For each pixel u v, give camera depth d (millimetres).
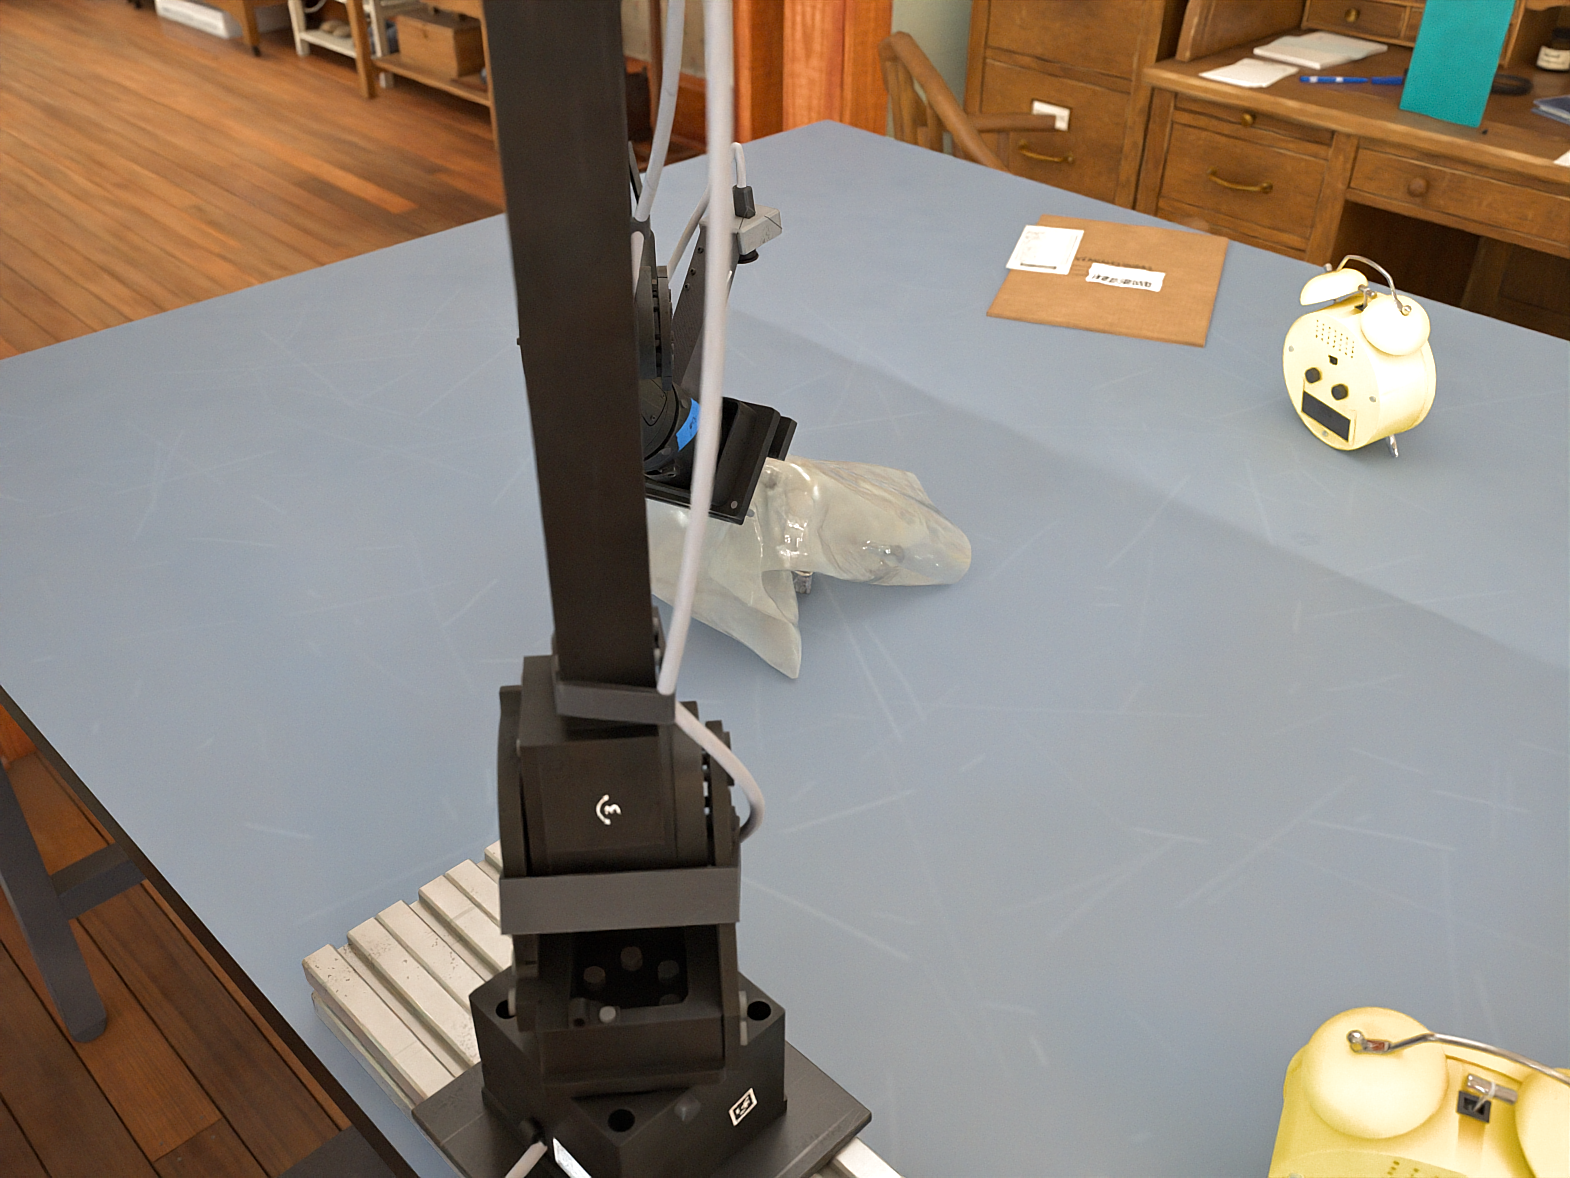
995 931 734
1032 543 1043
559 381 394
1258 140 2214
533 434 404
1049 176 2655
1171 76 2253
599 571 440
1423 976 713
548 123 346
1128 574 1010
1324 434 1171
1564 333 2665
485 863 725
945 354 1309
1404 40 2395
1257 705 890
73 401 1213
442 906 691
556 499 420
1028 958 720
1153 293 1421
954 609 972
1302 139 2167
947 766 839
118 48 5241
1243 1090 656
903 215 1612
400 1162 631
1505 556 1035
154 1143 1505
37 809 1921
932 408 1219
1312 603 983
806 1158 574
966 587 995
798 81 2718
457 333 1335
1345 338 1103
